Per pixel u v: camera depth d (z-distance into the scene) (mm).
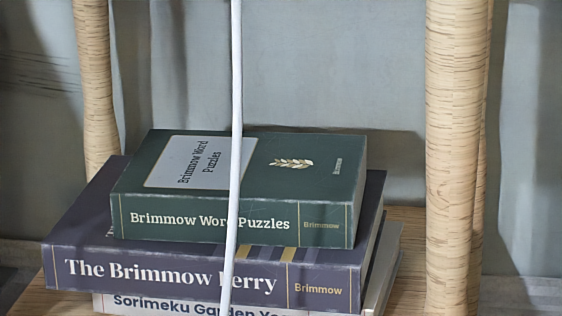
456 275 736
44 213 1200
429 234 733
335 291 836
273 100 1103
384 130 1094
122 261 860
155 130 966
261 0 1067
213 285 854
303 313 861
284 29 1073
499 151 1080
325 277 833
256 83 1100
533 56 1039
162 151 926
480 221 1040
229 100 1112
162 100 1125
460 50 673
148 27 1098
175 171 891
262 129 1117
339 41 1068
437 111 694
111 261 862
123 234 870
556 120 1058
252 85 1101
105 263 864
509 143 1075
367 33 1060
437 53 679
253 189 859
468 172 708
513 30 1033
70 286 878
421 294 920
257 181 871
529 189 1089
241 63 655
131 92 1128
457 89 683
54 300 924
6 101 1157
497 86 1056
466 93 685
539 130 1065
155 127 1137
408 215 1045
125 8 1095
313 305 844
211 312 880
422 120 1083
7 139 1174
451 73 680
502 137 1074
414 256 976
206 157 914
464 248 731
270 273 840
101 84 1057
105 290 873
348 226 842
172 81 1115
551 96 1050
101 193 946
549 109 1055
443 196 714
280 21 1071
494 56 1046
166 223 862
